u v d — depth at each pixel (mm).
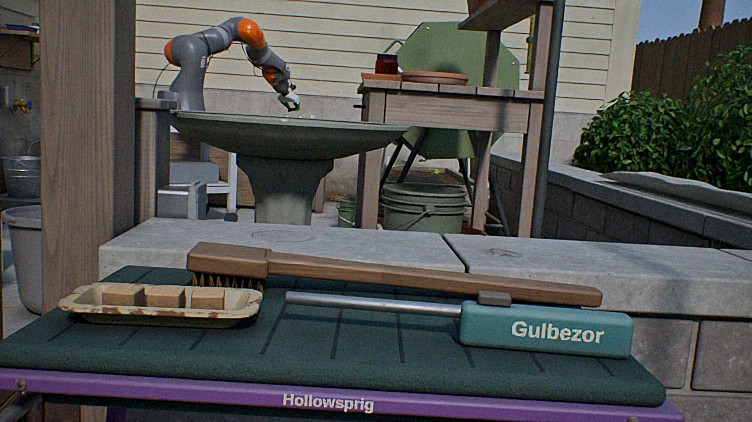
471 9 2182
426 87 1677
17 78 4231
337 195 5101
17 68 4183
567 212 2459
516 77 2638
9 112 4153
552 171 2657
